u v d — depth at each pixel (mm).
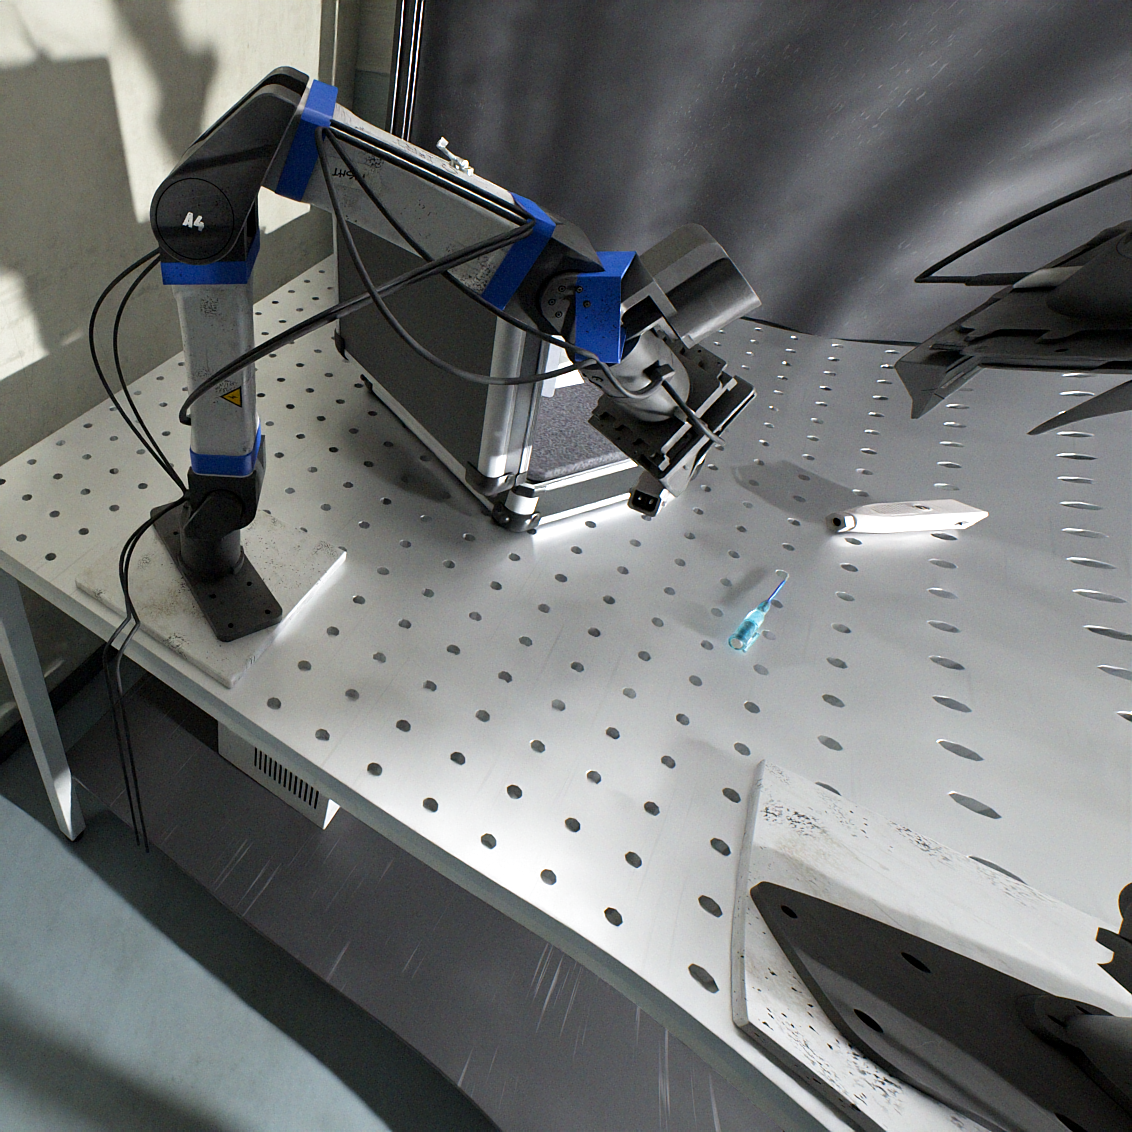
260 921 1092
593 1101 909
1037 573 725
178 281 522
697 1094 926
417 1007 983
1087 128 943
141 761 1306
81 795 1502
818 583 713
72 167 1088
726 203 1098
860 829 523
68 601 762
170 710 1383
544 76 1180
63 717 1644
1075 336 545
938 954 471
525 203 466
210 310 540
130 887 1356
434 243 474
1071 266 560
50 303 1160
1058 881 531
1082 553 745
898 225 1007
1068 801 569
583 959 513
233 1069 1115
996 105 952
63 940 1286
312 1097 1082
